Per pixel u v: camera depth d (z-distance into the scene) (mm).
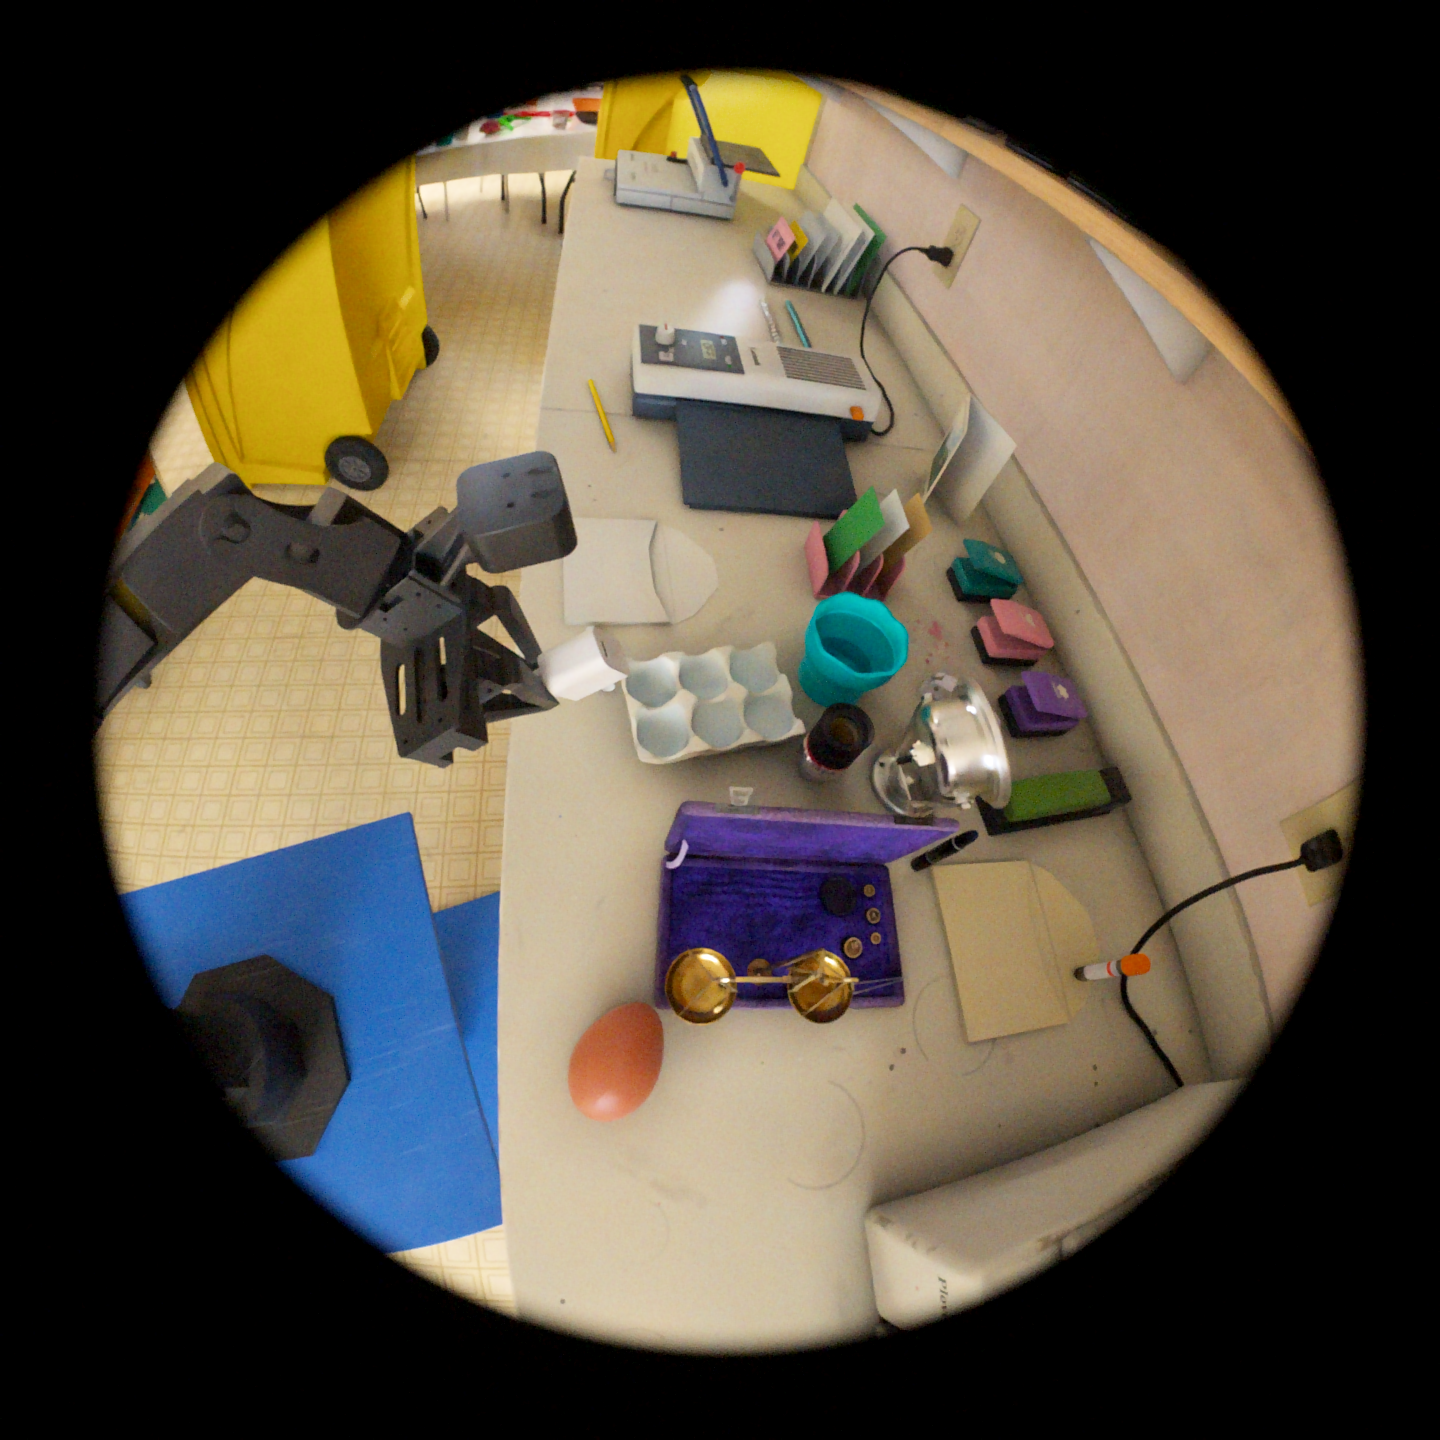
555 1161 340
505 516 229
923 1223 304
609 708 516
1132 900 529
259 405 1424
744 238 1177
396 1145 455
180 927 493
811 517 708
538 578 573
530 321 2427
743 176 1797
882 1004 423
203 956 487
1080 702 581
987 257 767
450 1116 480
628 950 418
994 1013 442
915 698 597
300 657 1406
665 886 434
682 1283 315
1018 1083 422
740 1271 325
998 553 663
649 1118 365
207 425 1398
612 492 658
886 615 543
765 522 686
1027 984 460
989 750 421
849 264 1047
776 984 417
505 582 1663
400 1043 500
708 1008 381
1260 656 448
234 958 496
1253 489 440
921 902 485
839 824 368
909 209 956
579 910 425
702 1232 334
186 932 492
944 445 731
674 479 692
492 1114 1014
